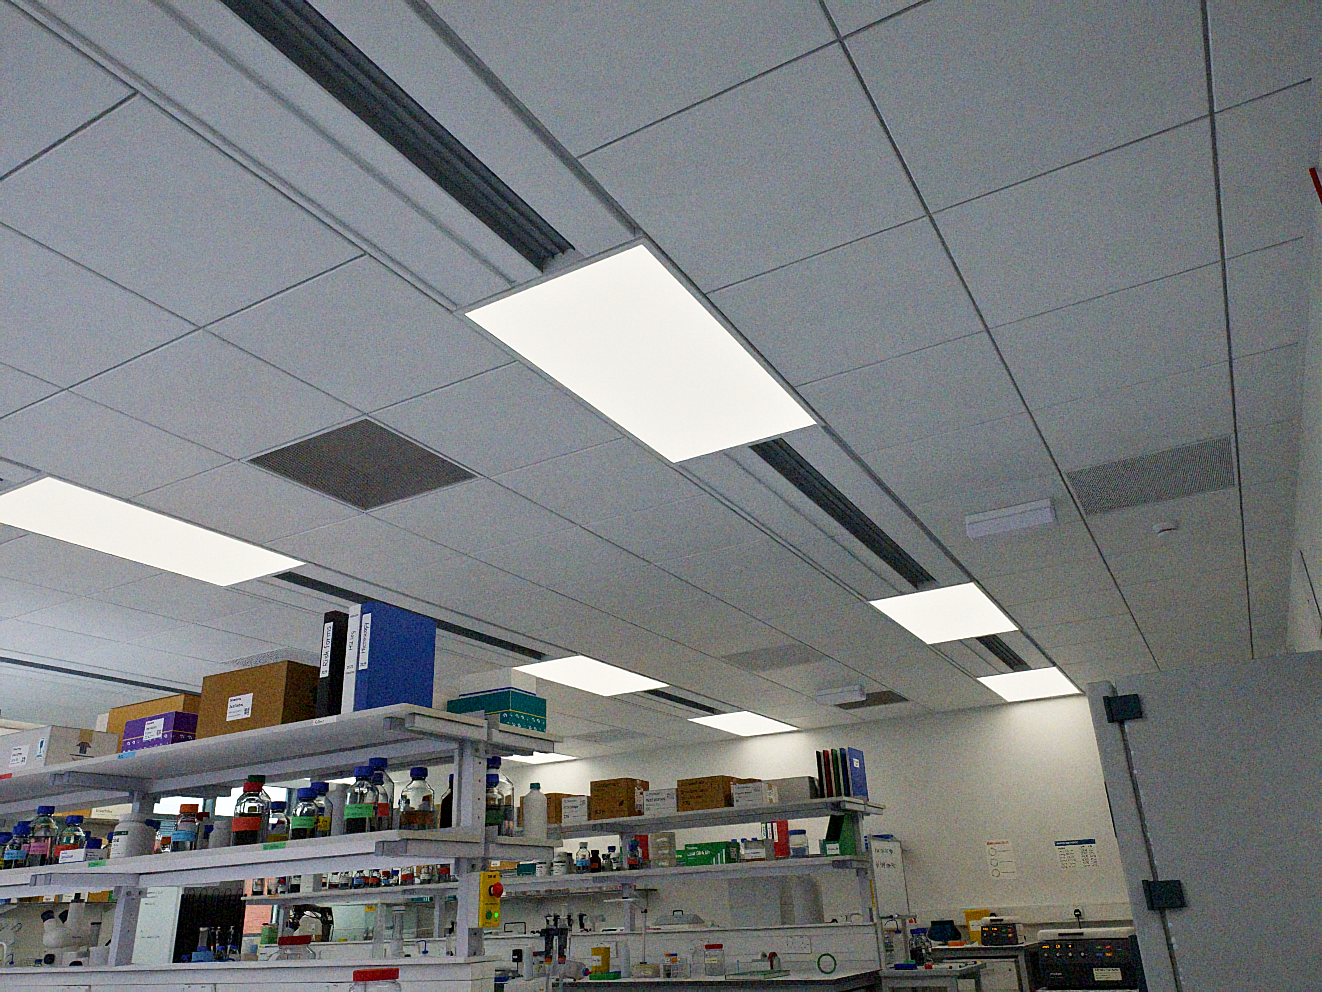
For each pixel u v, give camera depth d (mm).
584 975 5378
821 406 3223
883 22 1834
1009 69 1947
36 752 3414
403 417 3175
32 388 2914
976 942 7214
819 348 2888
